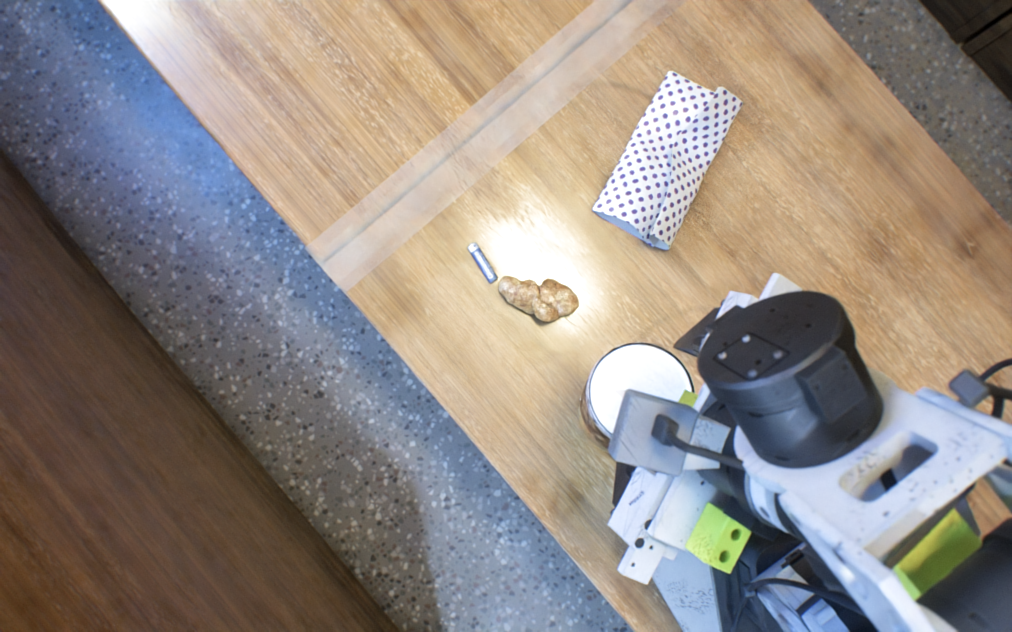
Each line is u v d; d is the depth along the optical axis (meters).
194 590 1.022
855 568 0.253
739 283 0.718
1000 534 0.263
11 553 0.774
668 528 0.421
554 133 0.726
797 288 0.448
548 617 1.553
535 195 0.723
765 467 0.315
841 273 0.719
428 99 0.728
